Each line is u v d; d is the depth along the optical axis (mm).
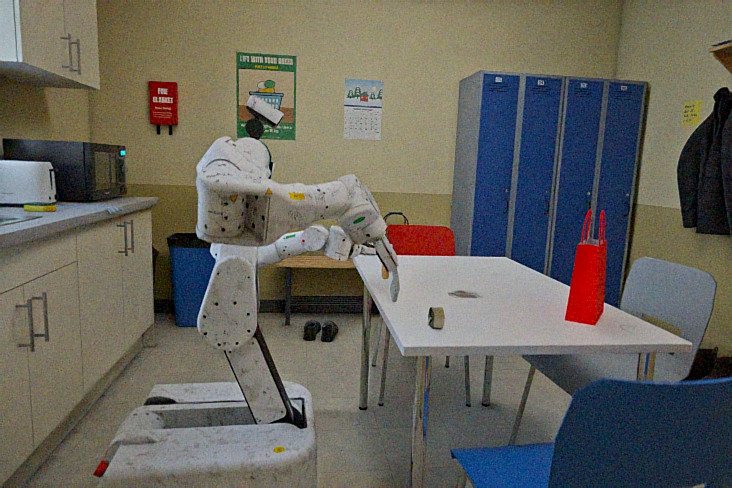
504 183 3470
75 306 1975
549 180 3511
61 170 2386
